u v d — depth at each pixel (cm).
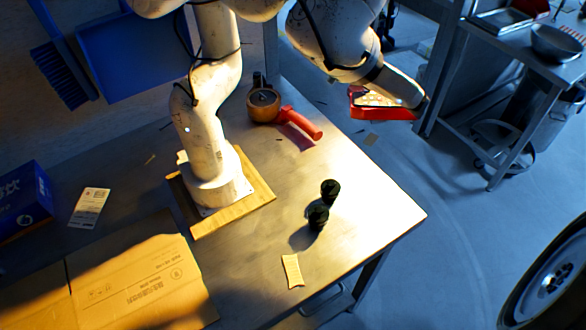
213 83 51.9
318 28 30.2
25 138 66.2
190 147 55.9
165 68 72.4
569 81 107.9
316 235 64.8
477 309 128.2
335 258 61.5
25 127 64.7
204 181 62.6
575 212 160.8
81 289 54.2
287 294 56.7
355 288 108.7
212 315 53.0
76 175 73.7
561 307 70.4
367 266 92.0
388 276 139.6
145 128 85.0
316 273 59.4
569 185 174.1
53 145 72.5
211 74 52.1
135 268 58.0
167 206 68.6
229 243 63.2
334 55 32.7
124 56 65.4
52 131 70.1
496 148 176.5
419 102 39.7
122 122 81.4
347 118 208.9
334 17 30.0
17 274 55.3
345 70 35.8
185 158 66.8
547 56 115.8
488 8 147.4
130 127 83.9
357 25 31.6
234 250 62.2
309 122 80.6
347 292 115.4
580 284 68.5
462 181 175.7
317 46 31.4
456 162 185.2
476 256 145.3
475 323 124.2
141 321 51.4
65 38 58.8
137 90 71.5
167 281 56.7
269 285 57.7
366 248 62.9
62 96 60.2
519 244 148.8
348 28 31.2
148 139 82.2
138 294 54.7
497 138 199.9
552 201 166.2
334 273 59.5
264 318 53.7
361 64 33.7
